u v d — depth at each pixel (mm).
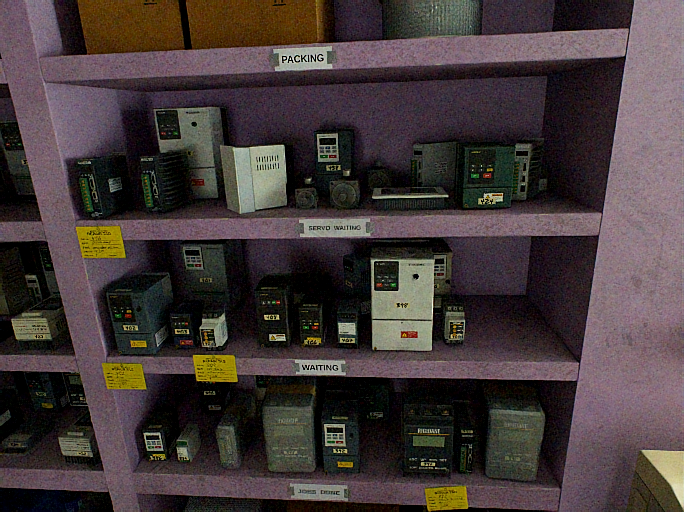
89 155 1293
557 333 1401
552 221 1124
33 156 1183
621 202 1096
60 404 1816
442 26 1074
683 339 1192
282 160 1276
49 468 1531
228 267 1573
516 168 1234
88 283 1289
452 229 1151
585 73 1197
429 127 1552
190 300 1450
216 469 1502
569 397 1313
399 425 1685
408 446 1377
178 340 1375
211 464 1524
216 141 1455
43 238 1255
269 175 1264
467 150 1140
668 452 1142
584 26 1201
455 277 1714
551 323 1450
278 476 1464
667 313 1174
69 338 1476
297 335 1452
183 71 1084
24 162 1483
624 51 995
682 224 1100
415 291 1261
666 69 998
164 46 1161
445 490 1409
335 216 1171
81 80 1113
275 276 1433
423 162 1351
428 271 1239
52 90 1150
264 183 1262
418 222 1153
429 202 1199
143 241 1582
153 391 1644
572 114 1280
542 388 1536
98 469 1519
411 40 1023
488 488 1398
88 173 1188
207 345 1323
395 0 1103
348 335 1329
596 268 1152
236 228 1199
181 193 1347
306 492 1461
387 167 1606
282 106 1570
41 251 1582
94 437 1528
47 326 1379
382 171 1451
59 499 1989
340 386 1908
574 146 1268
